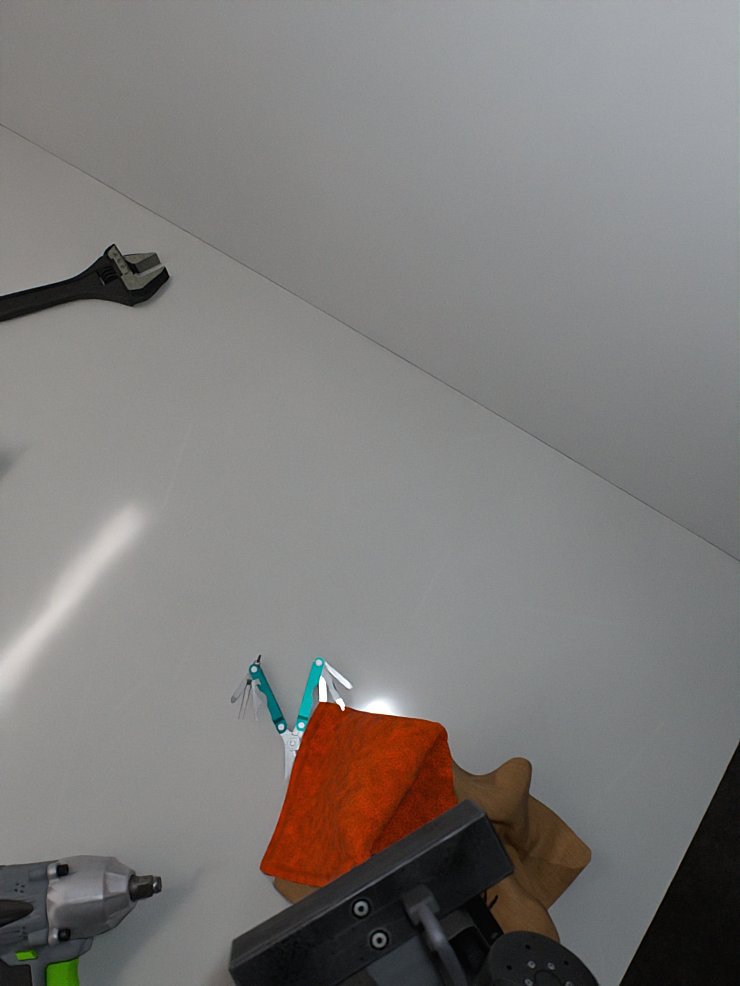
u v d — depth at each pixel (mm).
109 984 528
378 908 280
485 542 654
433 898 268
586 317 501
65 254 766
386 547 652
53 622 626
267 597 635
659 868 559
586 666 615
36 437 689
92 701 603
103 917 499
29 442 687
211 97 547
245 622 627
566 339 535
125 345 725
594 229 429
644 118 348
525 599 636
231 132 570
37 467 678
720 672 613
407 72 413
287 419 697
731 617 630
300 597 635
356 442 688
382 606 633
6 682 607
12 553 648
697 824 570
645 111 344
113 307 742
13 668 612
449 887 285
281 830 547
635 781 582
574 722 599
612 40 324
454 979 262
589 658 617
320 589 638
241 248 732
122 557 647
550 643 622
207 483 673
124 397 705
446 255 538
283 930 276
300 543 653
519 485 674
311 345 726
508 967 299
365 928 278
